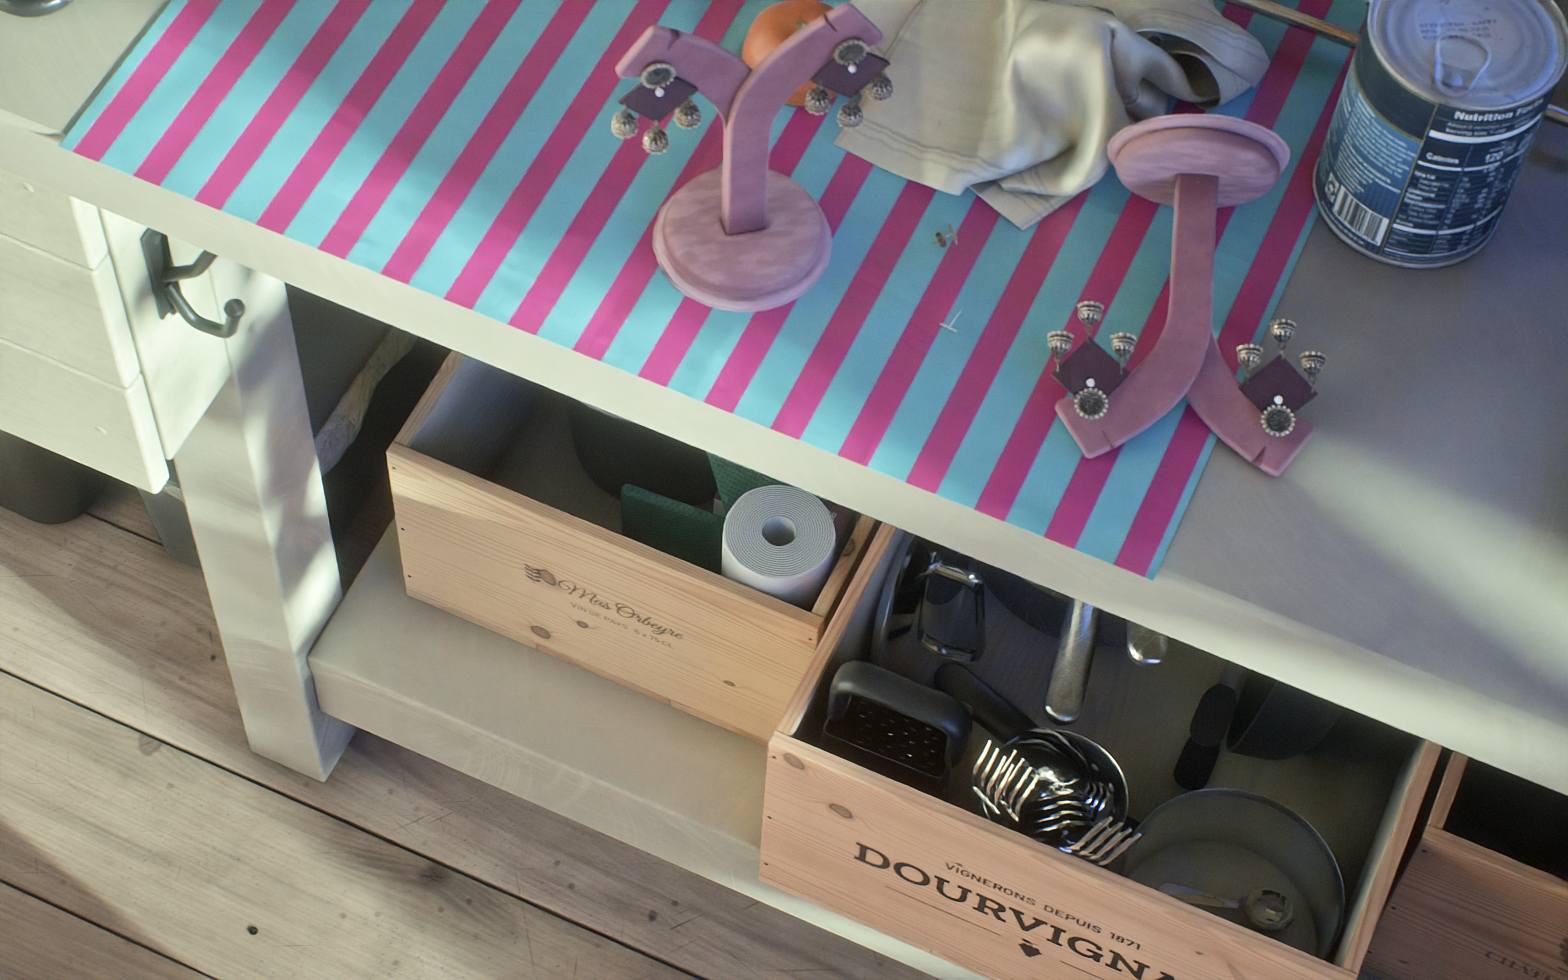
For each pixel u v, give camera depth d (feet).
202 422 5.688
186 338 5.195
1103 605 4.031
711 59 3.831
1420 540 3.954
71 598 7.220
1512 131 3.962
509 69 4.354
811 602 5.997
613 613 6.184
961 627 6.528
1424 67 3.943
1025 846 5.544
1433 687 3.839
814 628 5.852
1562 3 4.509
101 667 7.116
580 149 4.274
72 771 6.960
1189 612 3.949
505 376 6.517
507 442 6.726
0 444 6.955
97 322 4.887
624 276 4.149
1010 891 5.710
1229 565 3.921
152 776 6.960
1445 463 4.025
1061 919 5.712
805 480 4.109
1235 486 3.991
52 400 5.208
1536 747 3.845
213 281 5.221
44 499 7.193
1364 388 4.090
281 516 5.994
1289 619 3.878
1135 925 5.591
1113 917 5.605
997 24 4.366
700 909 6.818
